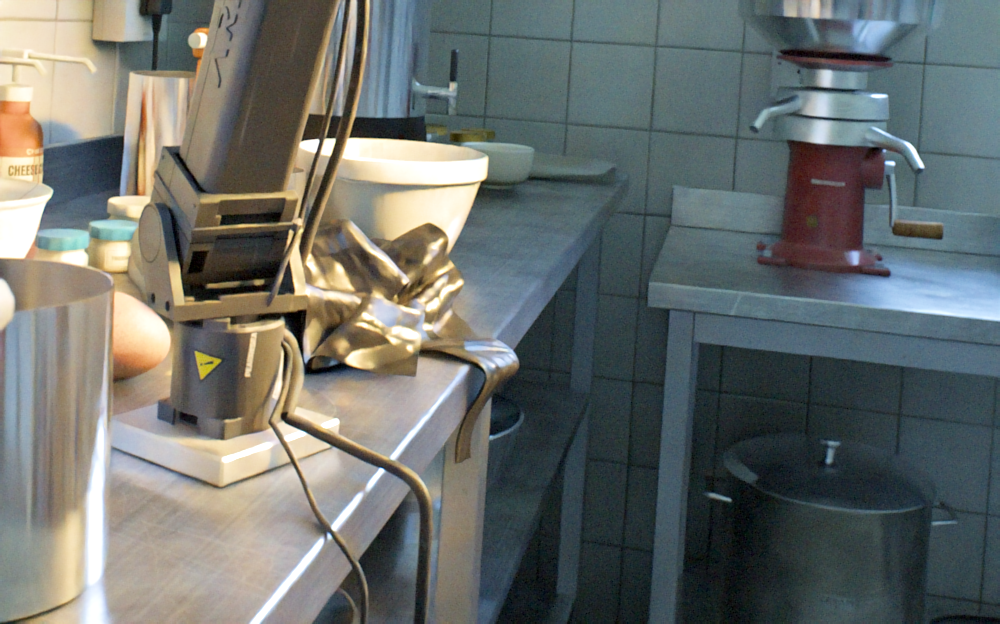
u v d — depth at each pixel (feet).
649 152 7.537
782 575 6.024
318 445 2.352
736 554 6.251
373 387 2.787
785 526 6.019
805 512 5.968
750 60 7.397
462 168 3.912
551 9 7.656
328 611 3.814
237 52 2.171
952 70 7.147
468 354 3.047
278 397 2.349
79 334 1.711
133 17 5.280
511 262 4.301
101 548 1.786
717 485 7.470
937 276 6.324
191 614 1.712
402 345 2.926
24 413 1.650
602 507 7.626
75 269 1.937
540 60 7.676
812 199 6.359
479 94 7.764
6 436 1.635
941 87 7.162
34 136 4.243
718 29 7.435
